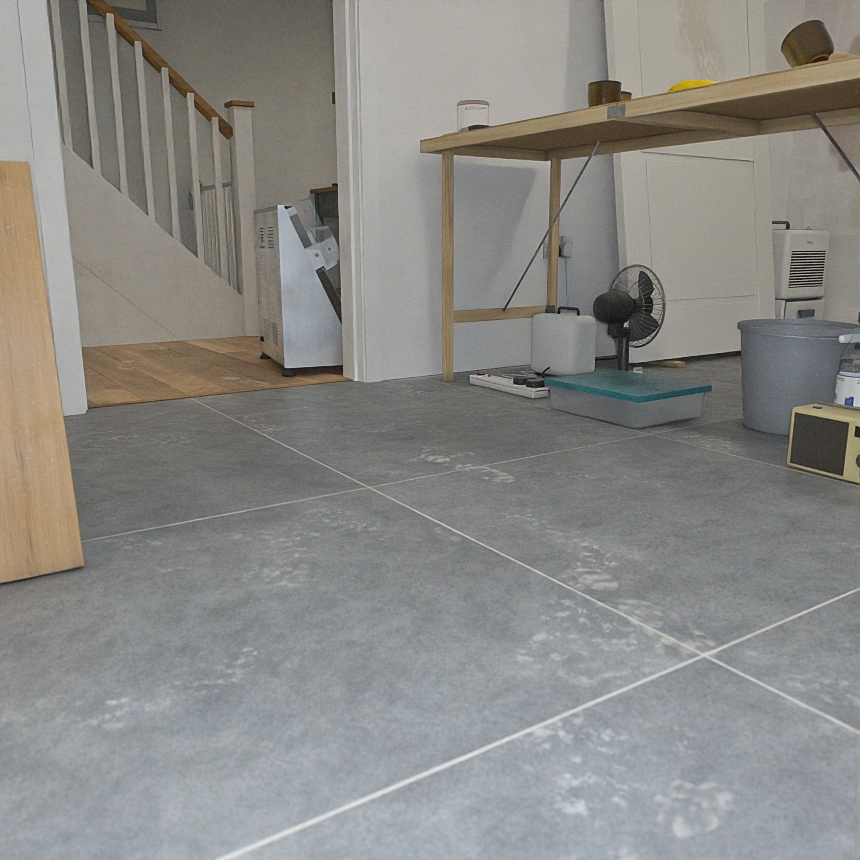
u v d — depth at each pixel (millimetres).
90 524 1380
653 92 3021
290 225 2797
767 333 1943
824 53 1603
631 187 2979
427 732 790
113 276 3768
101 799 695
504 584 1132
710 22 3178
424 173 2758
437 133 2756
